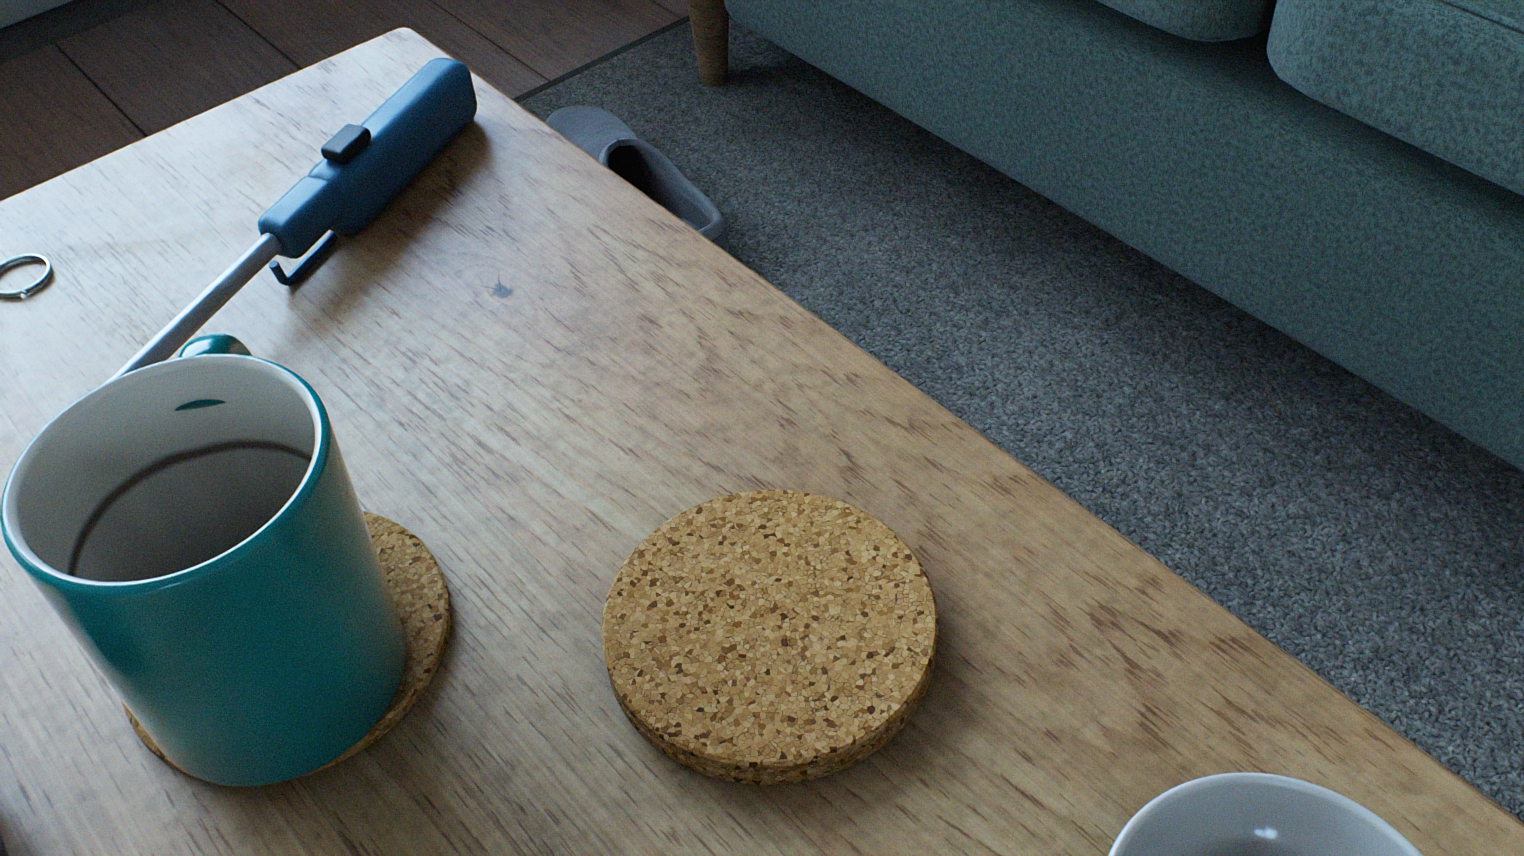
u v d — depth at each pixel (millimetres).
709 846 371
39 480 345
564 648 418
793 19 1162
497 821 379
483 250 553
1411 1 703
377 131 562
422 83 585
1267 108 846
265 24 1550
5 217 583
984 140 1054
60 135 1413
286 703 357
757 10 1195
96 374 512
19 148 1400
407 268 547
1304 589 943
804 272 1199
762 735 380
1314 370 1088
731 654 399
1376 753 381
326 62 658
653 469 467
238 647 335
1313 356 1099
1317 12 746
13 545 321
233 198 585
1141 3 833
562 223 562
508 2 1558
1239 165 877
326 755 380
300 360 512
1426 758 379
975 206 1252
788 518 433
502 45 1494
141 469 377
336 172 544
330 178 542
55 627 431
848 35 1116
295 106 632
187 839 379
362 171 550
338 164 547
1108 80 926
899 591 412
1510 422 817
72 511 359
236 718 353
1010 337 1130
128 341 524
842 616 407
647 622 408
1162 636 411
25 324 534
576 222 562
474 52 1487
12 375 514
